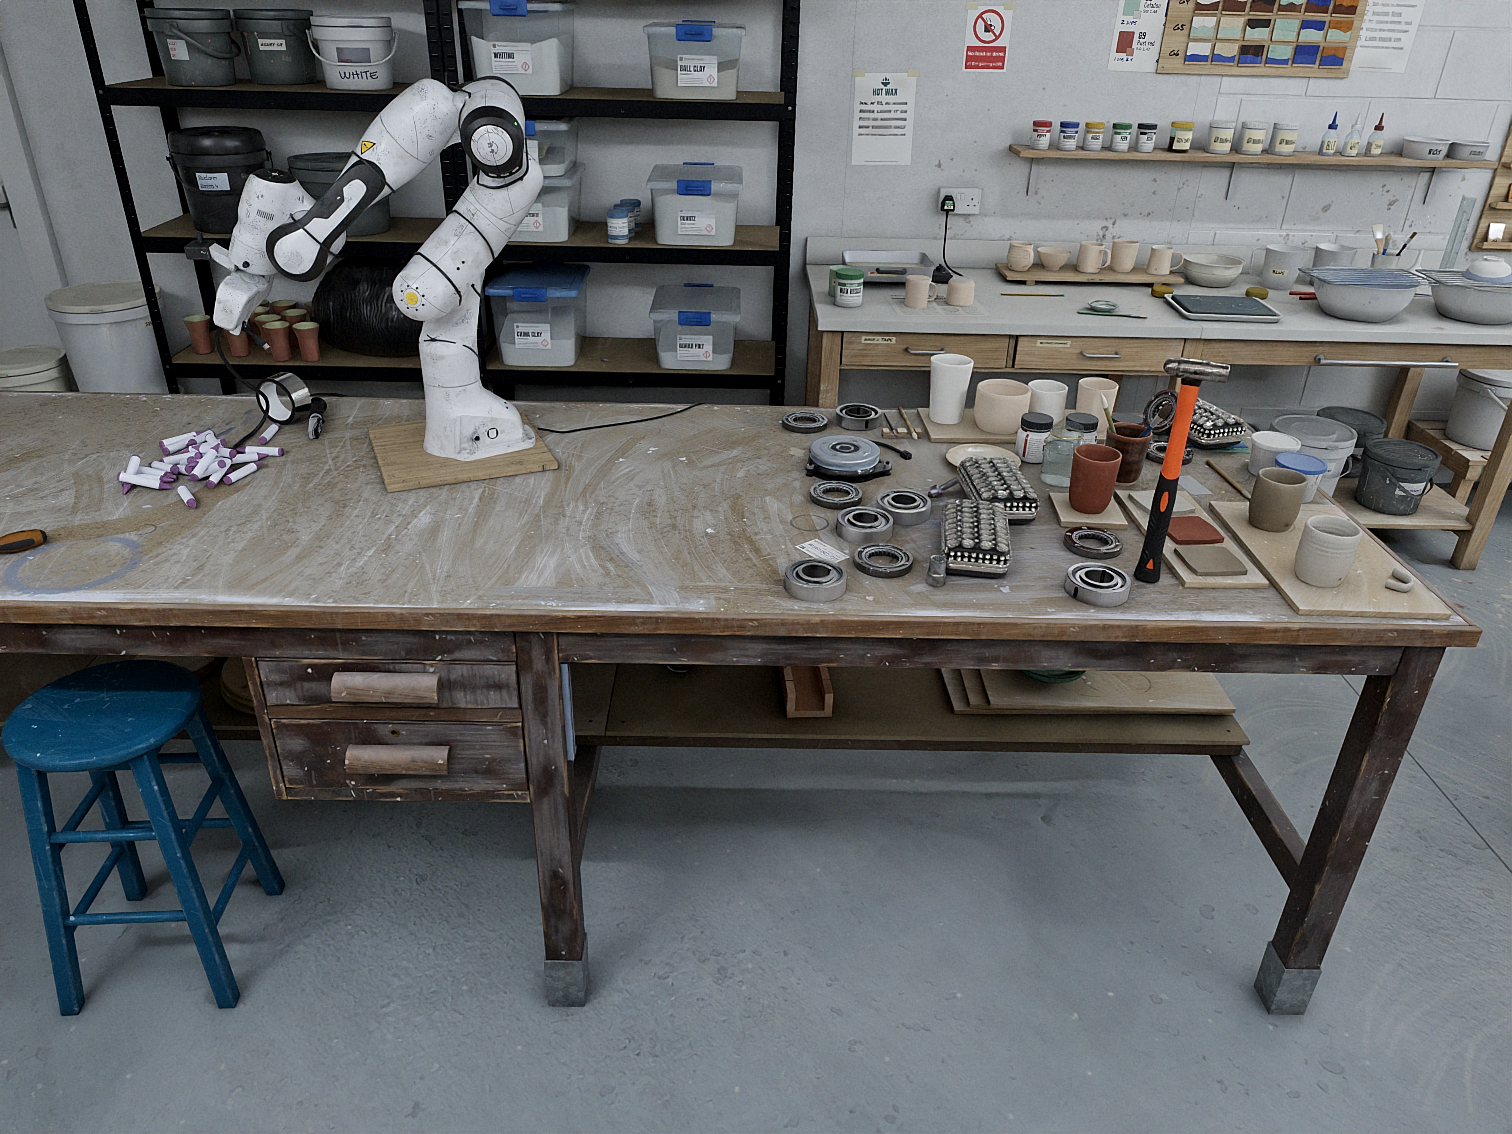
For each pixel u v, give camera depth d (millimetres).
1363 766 1827
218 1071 1958
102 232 3908
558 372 3706
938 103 3716
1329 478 3724
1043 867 2462
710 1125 1888
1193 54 3630
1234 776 2312
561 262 3913
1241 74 3667
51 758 1788
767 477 2124
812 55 3642
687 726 2311
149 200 3856
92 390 3773
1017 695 2379
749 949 2233
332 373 3704
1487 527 3711
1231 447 2317
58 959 2000
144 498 1975
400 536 1866
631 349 3937
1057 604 1712
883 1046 2037
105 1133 1850
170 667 2023
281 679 1731
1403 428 4200
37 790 1857
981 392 2309
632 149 3782
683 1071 1980
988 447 2248
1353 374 4191
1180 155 3638
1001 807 2638
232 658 2420
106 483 2029
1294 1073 2006
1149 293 3693
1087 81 3686
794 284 4012
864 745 2319
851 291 3417
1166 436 2362
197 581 1713
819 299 3522
